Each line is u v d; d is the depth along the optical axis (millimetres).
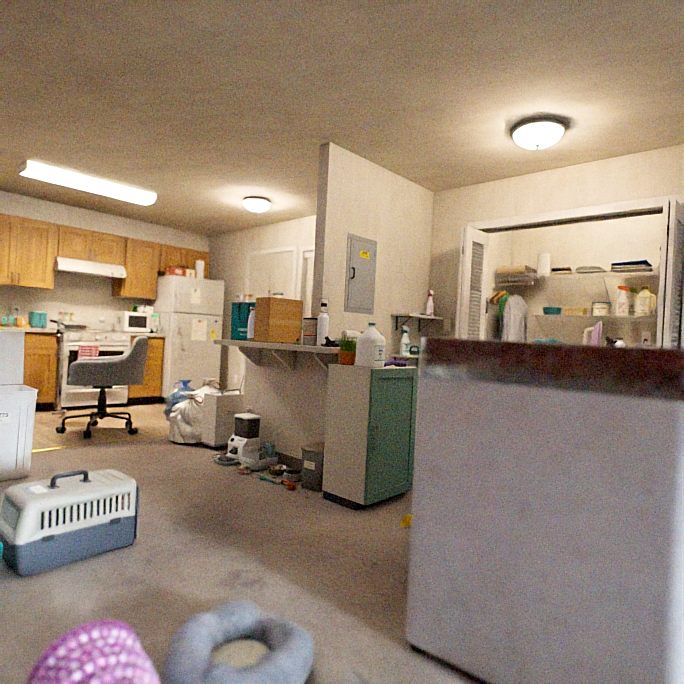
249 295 6578
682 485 1092
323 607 1734
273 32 2300
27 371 5089
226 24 2258
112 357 4663
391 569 2047
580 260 4698
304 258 5878
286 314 3519
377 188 3989
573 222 3807
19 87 2969
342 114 3109
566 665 1227
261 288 6406
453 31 2225
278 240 6196
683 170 3283
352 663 1443
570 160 3676
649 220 4315
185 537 2259
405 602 1795
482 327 4277
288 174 4326
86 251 5726
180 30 2321
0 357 3176
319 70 2608
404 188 4271
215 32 2323
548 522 1265
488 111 2970
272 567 2012
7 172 4685
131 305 6480
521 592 1303
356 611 1719
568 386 1245
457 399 1436
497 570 1345
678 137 3194
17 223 5200
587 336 4182
